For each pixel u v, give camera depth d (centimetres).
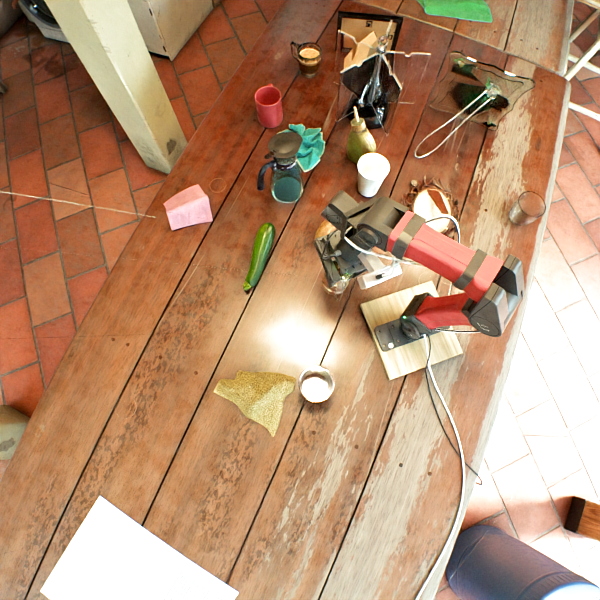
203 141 117.2
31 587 82.9
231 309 102.7
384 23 114.7
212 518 88.5
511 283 59.2
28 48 233.7
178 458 92.2
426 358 98.1
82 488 89.9
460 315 69.7
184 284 104.5
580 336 181.1
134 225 196.2
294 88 123.2
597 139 214.5
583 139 214.1
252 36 233.2
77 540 86.3
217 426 94.4
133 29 131.9
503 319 59.4
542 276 189.6
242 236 108.4
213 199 111.6
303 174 114.0
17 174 205.4
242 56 228.2
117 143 210.5
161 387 97.0
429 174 114.4
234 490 90.4
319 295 103.8
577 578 97.2
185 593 83.6
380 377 98.0
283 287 104.3
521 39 133.7
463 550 144.3
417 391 97.0
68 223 196.6
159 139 177.0
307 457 92.6
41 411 94.9
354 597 83.8
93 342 100.0
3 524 86.8
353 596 83.8
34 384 173.6
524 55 131.4
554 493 161.1
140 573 84.6
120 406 95.6
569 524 154.2
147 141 178.0
